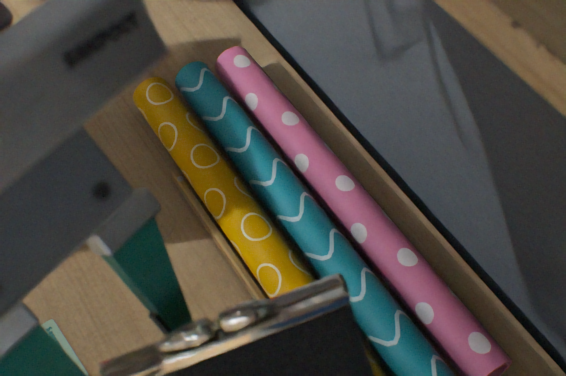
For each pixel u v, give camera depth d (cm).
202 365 28.6
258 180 73.2
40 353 28.6
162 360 28.4
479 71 63.1
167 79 85.7
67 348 64.7
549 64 28.6
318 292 29.0
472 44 62.5
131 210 30.6
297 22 87.1
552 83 28.8
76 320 66.4
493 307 69.9
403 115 75.8
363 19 75.0
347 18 77.5
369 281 66.0
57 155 27.1
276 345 28.7
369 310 64.5
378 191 77.5
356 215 70.7
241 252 69.0
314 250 68.4
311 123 82.8
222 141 76.8
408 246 68.7
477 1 30.6
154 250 31.4
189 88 80.2
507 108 62.0
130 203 30.7
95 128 80.4
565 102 28.7
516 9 29.9
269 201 72.3
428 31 66.9
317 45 85.2
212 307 68.1
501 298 73.8
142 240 31.1
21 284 26.1
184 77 80.9
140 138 80.0
